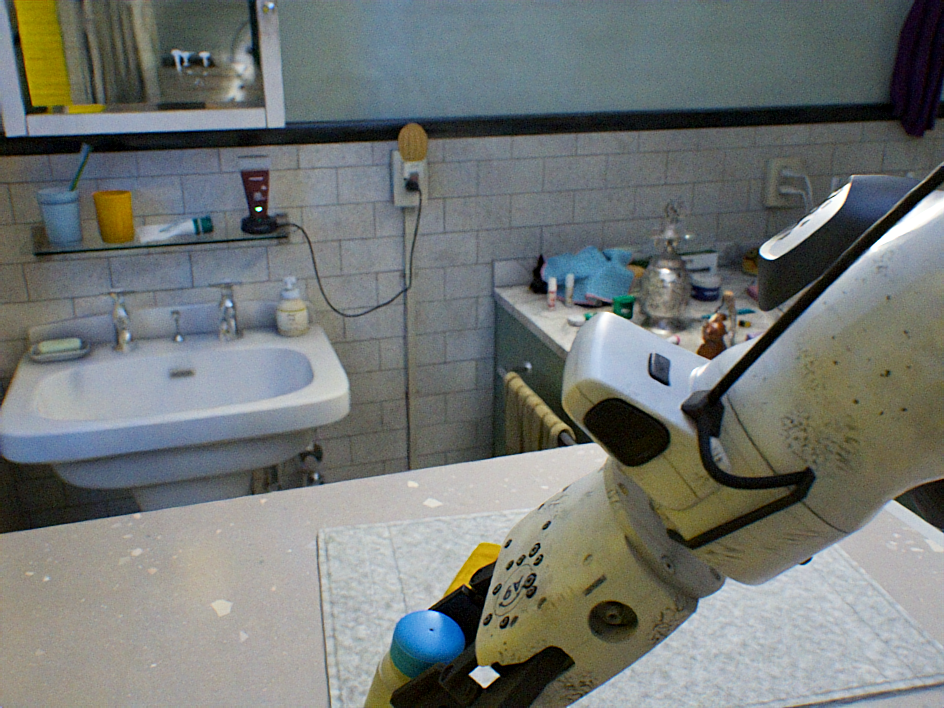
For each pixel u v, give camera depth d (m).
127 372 1.684
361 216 1.849
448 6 1.768
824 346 0.317
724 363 0.354
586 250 1.871
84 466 1.454
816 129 2.113
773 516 0.332
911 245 0.309
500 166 1.904
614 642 0.372
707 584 0.379
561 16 1.844
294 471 2.005
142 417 1.435
